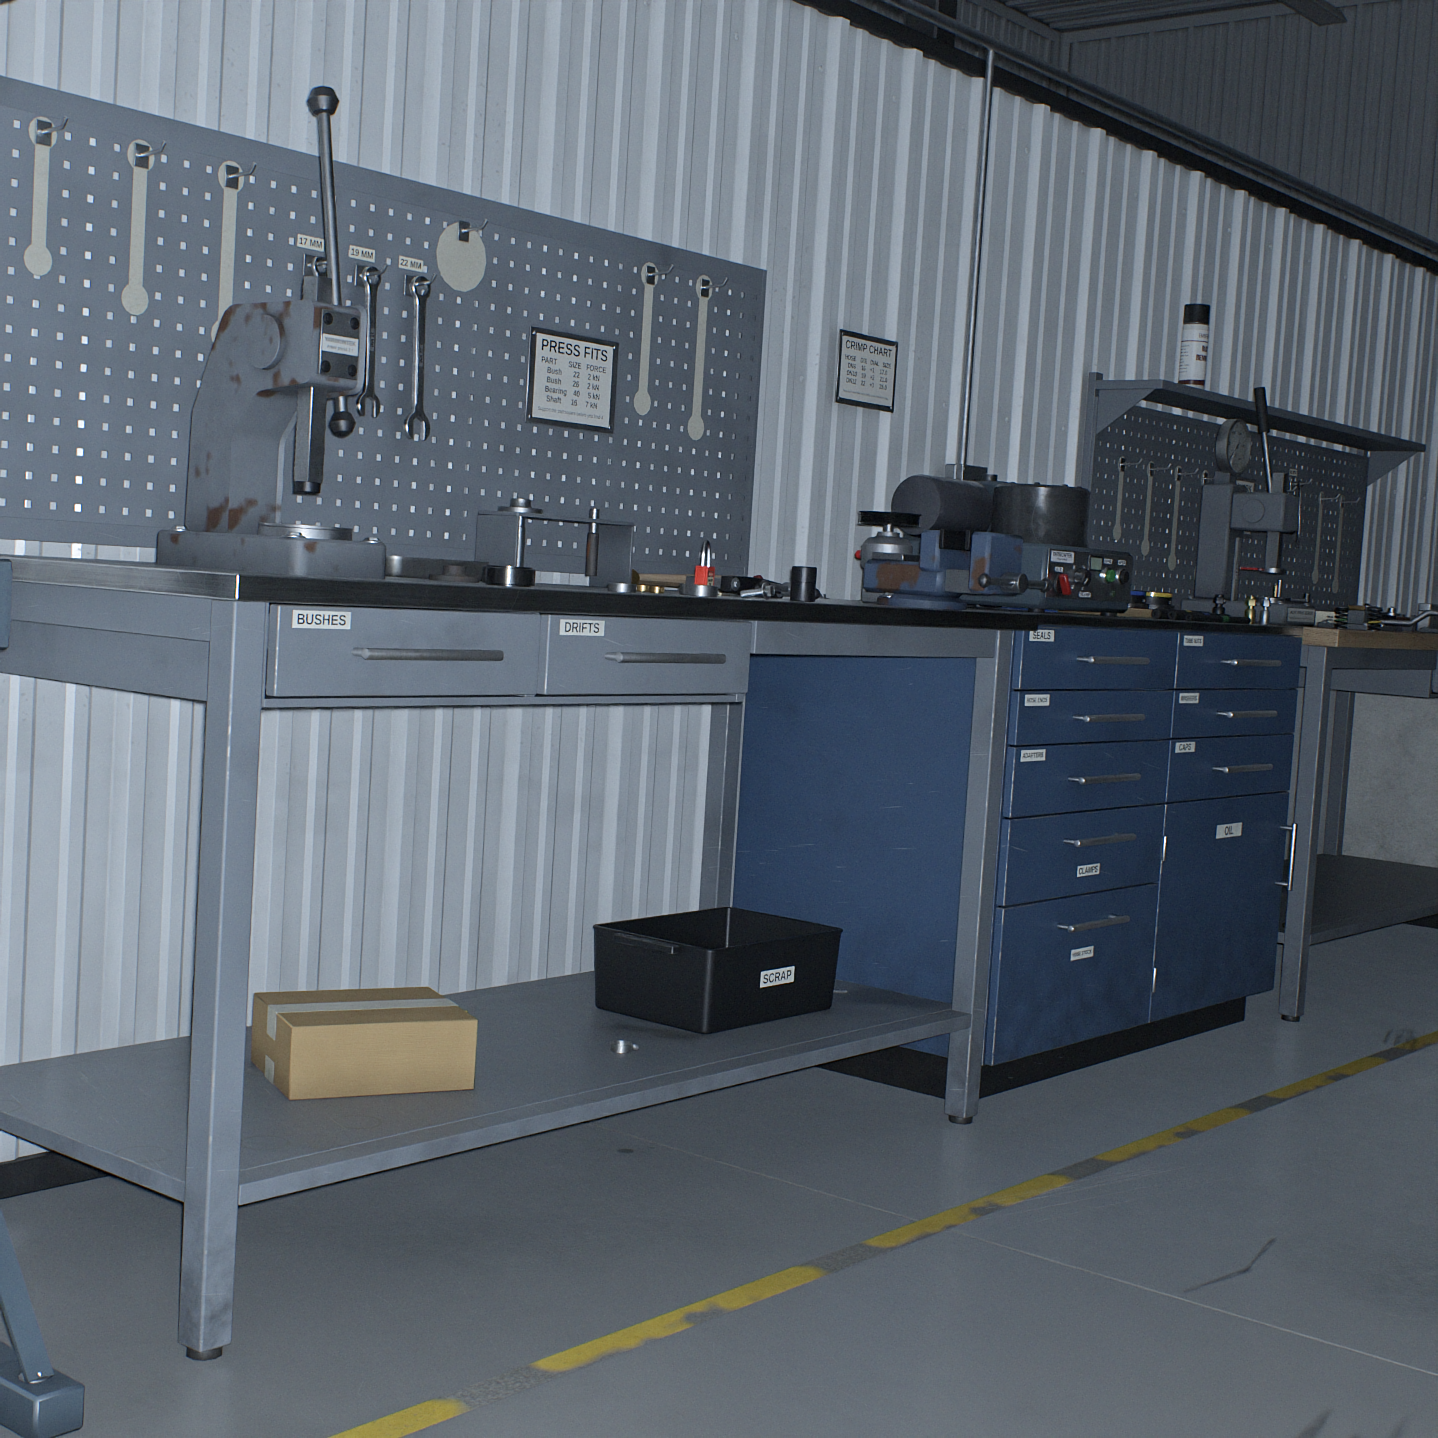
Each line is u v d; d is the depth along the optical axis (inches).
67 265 107.95
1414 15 451.86
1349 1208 126.28
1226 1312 106.32
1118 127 194.95
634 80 143.78
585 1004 134.63
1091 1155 134.68
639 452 144.08
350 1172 96.97
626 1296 103.04
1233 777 170.24
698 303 147.53
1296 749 242.15
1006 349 184.16
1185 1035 173.03
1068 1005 151.88
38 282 106.73
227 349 101.85
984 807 138.65
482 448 132.34
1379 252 247.08
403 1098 108.36
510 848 140.32
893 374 169.69
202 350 114.99
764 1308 102.56
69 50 109.60
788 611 117.15
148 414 112.63
